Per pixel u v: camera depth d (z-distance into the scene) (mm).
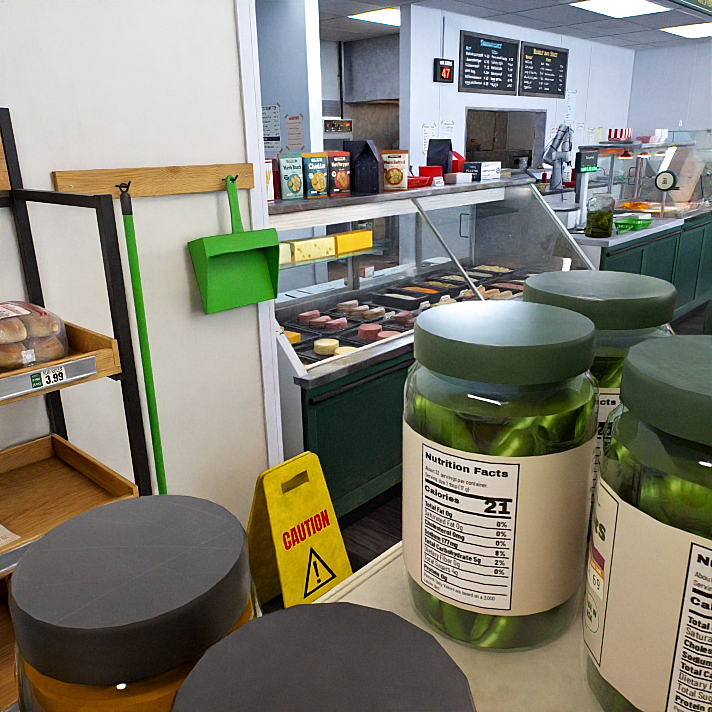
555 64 8337
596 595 259
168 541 191
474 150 10735
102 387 1669
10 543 1164
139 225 1655
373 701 135
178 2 1615
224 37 1727
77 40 1461
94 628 157
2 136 1364
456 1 6133
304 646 150
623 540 236
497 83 7481
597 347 352
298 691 138
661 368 230
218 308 1806
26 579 176
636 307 330
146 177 1619
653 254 4461
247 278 1879
